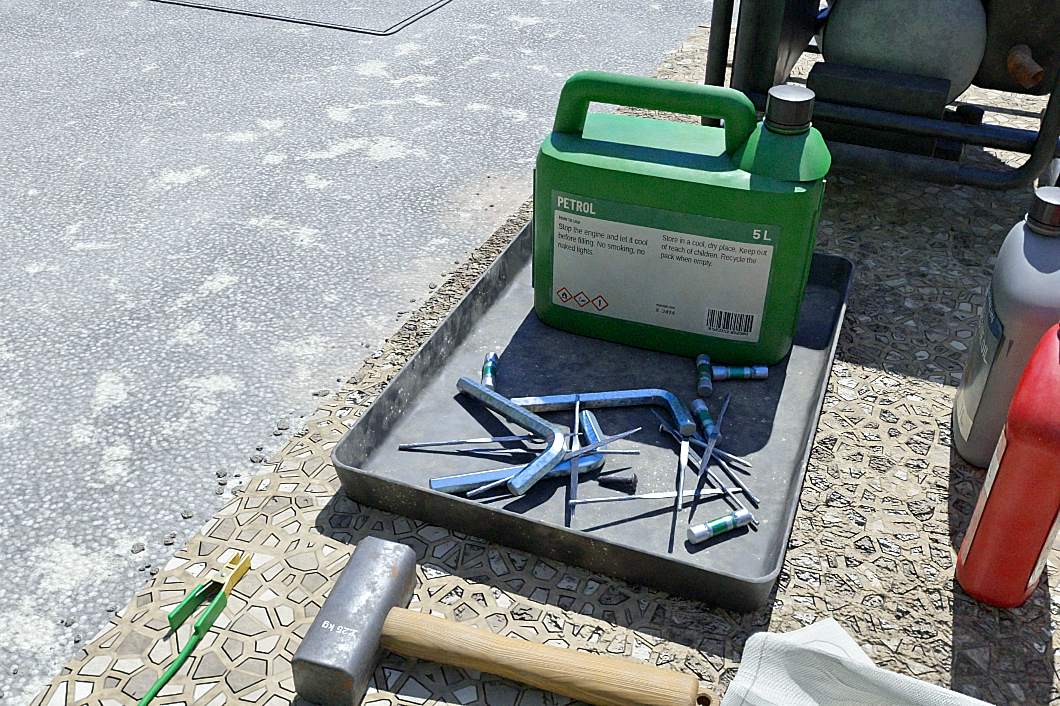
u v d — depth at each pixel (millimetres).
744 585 706
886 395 956
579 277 983
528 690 678
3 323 1855
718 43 1198
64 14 3429
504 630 720
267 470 864
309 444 890
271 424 1622
